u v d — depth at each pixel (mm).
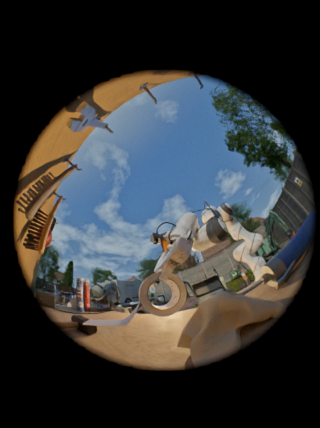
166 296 3665
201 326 79
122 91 77
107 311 346
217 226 288
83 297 352
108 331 118
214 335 52
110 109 134
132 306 2174
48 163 97
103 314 298
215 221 302
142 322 213
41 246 126
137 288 7255
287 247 98
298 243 72
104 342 62
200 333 59
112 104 114
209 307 89
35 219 126
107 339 77
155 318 248
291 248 85
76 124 60
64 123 52
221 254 4875
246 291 122
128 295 5975
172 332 121
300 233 77
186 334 71
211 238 300
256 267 365
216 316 74
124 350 52
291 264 69
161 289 5623
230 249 4697
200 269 5116
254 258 406
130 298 5923
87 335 65
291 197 1387
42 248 128
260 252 2467
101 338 74
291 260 72
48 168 109
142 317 276
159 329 147
